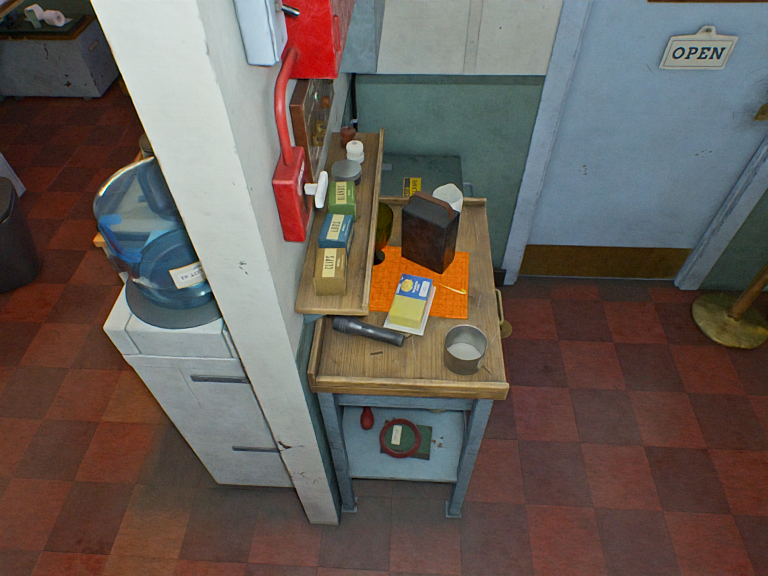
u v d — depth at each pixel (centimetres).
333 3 73.5
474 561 163.0
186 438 149.6
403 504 174.9
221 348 111.5
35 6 329.7
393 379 106.7
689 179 194.7
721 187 196.7
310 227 105.2
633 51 159.8
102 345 220.8
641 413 195.2
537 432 191.0
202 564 164.0
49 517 174.4
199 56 51.1
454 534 168.4
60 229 270.2
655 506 172.9
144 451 189.1
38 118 343.5
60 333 225.4
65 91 354.8
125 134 328.7
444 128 179.3
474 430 122.7
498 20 151.1
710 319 219.8
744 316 218.6
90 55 343.8
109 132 330.6
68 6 349.1
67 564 164.7
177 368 119.4
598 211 209.0
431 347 114.3
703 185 196.5
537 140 180.0
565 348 215.2
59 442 192.1
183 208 66.8
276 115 70.4
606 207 207.2
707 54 157.6
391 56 161.0
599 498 175.0
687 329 220.4
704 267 223.0
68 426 196.3
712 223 208.8
